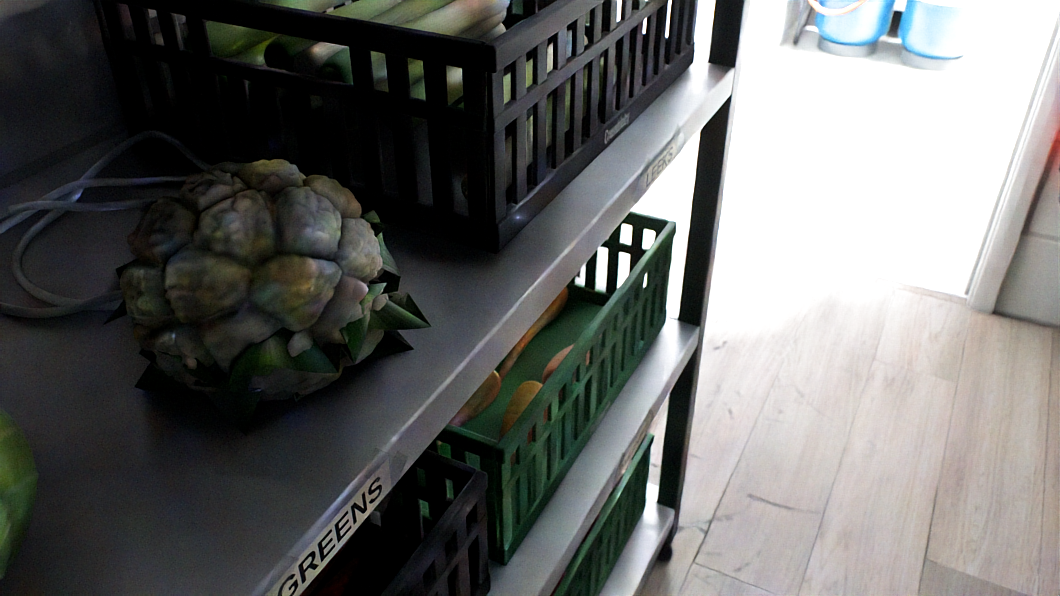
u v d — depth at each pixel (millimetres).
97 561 465
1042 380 1979
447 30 888
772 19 3505
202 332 512
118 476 515
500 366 1187
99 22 782
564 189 802
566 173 788
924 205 2635
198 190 533
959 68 3544
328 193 558
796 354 2056
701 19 2325
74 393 574
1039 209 2021
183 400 569
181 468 520
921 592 1521
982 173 2804
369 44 657
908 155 2910
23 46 795
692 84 1009
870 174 2799
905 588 1528
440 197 706
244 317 508
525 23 652
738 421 1871
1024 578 1544
